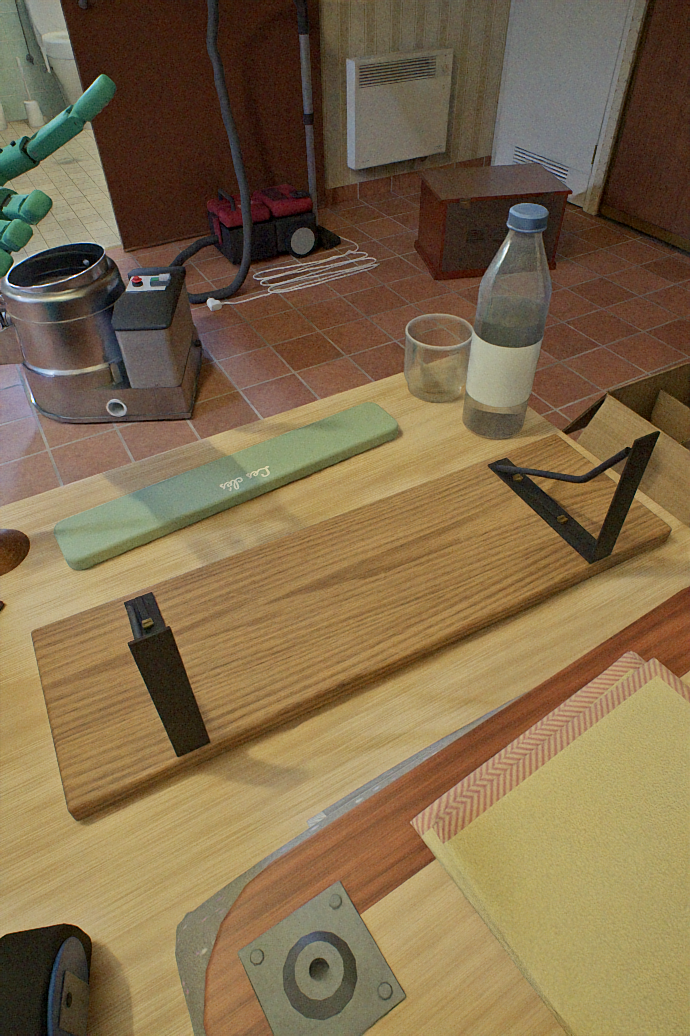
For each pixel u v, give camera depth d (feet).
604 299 8.212
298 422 2.259
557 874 1.028
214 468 2.014
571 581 1.693
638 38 8.603
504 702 1.488
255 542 1.856
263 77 8.890
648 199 9.352
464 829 1.050
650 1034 0.879
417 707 1.482
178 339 6.250
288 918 1.007
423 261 9.082
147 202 9.135
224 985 0.952
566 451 2.034
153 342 5.905
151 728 1.391
